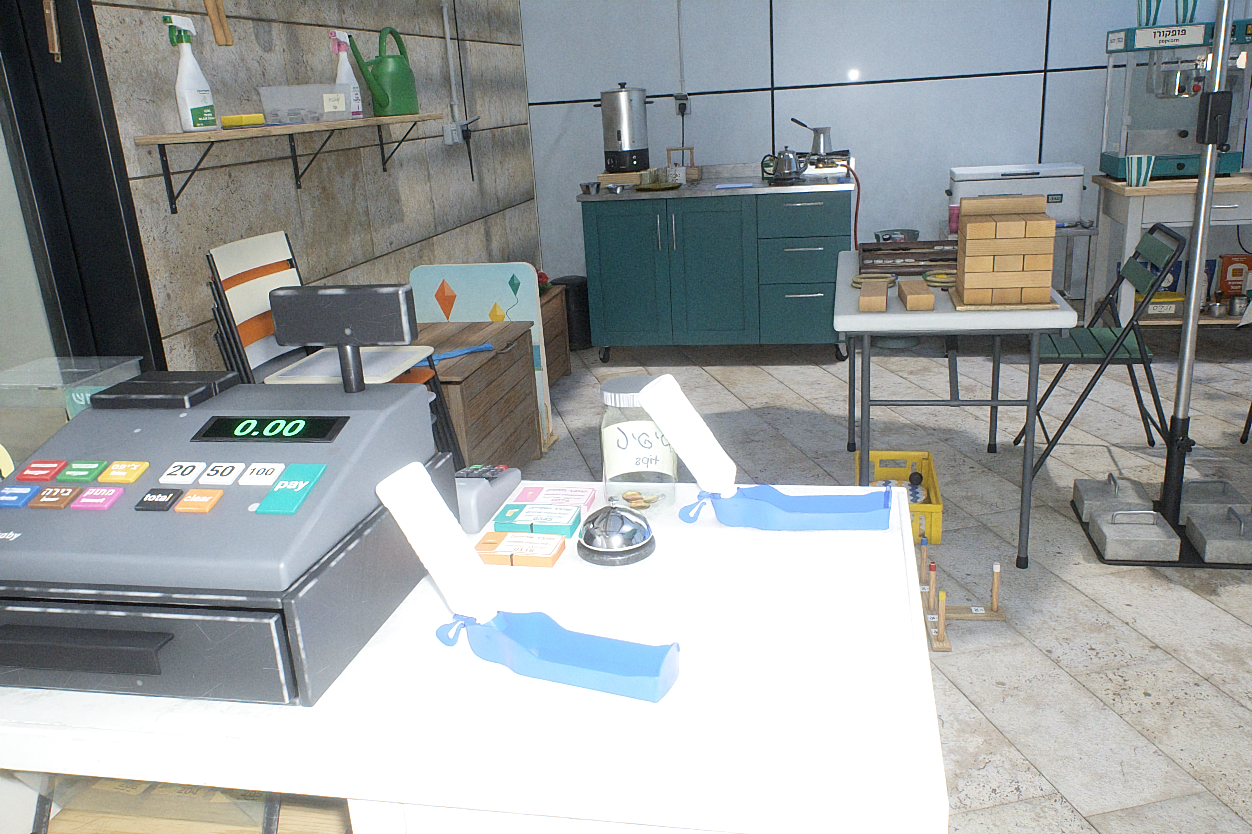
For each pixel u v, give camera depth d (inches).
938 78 203.06
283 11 125.89
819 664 34.24
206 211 111.01
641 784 29.23
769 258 193.62
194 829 52.94
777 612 37.77
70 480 37.69
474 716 32.59
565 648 35.85
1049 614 103.23
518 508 46.86
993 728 85.95
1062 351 130.52
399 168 158.32
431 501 34.97
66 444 40.01
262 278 113.91
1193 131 179.62
